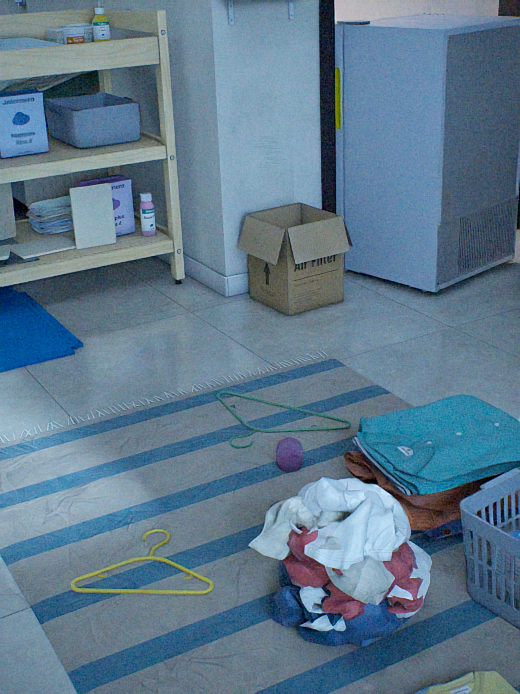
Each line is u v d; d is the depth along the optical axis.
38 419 2.498
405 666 1.600
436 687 1.506
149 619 1.736
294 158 3.264
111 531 2.000
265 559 1.891
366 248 3.372
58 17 3.448
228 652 1.647
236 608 1.755
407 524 1.644
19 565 1.904
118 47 3.042
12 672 1.628
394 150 3.154
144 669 1.616
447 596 1.764
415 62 2.991
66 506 2.097
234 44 3.017
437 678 1.572
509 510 1.983
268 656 1.634
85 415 2.509
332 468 2.203
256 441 2.335
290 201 3.312
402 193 3.182
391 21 3.205
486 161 3.221
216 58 3.001
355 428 2.377
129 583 1.836
